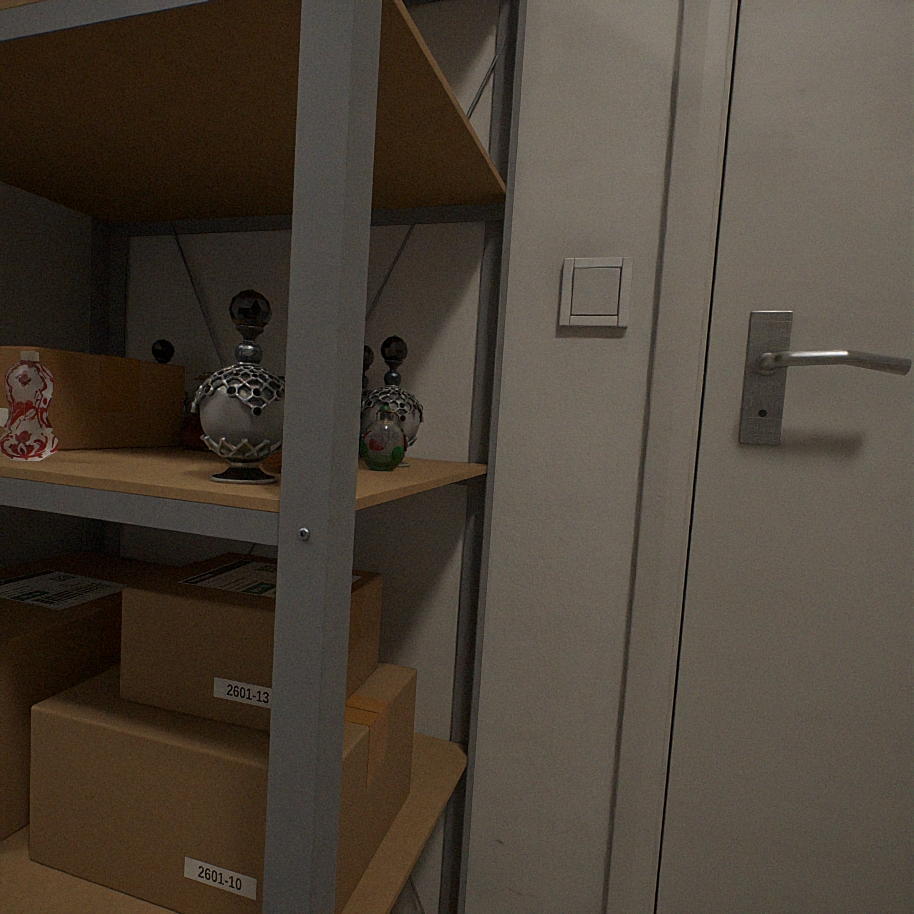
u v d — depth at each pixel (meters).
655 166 0.678
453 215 0.746
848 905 0.653
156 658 0.534
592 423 0.713
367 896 0.523
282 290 0.840
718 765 0.689
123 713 0.525
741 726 0.679
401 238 0.780
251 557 0.673
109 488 0.406
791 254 0.641
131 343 0.930
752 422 0.656
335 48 0.334
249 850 0.470
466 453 0.765
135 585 0.547
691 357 0.665
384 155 0.613
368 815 0.546
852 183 0.620
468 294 0.755
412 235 0.775
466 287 0.755
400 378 0.634
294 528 0.358
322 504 0.351
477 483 0.752
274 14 0.403
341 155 0.336
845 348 0.629
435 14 0.751
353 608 0.569
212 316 0.880
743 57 0.647
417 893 0.806
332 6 0.334
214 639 0.517
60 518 0.932
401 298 0.784
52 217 0.880
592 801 0.735
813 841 0.661
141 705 0.541
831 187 0.626
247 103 0.525
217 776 0.475
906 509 0.619
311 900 0.369
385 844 0.587
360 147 0.350
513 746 0.764
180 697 0.529
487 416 0.747
